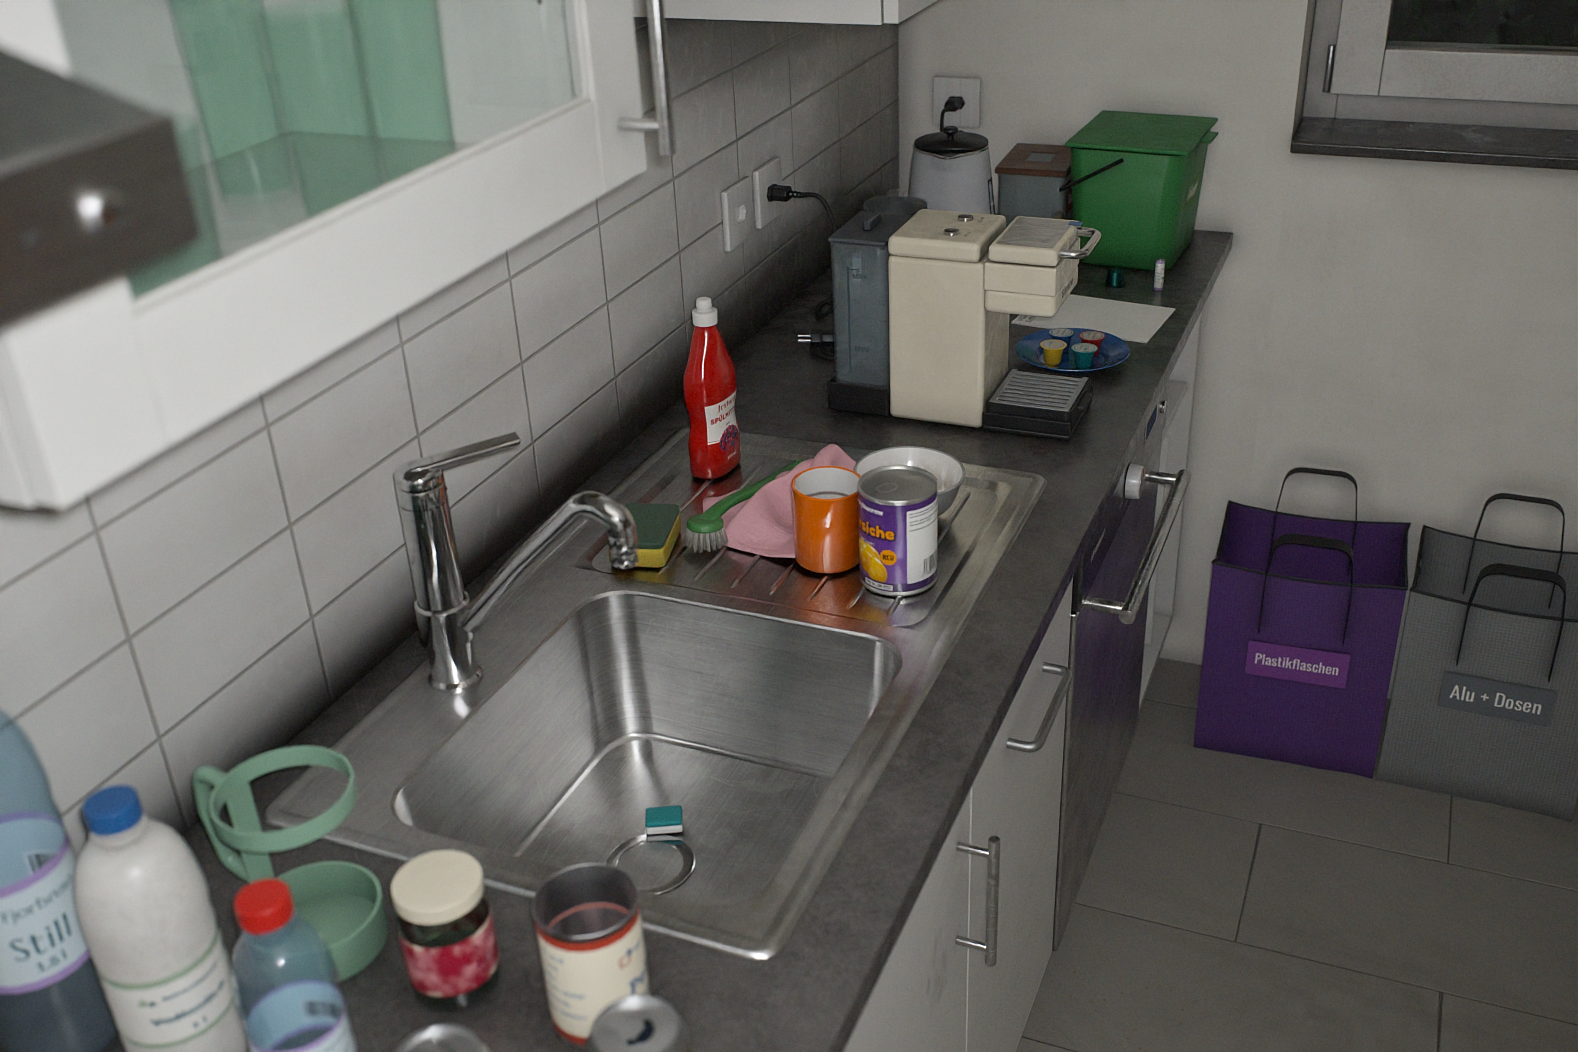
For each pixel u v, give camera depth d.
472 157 0.967
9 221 0.506
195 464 1.250
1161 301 2.332
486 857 1.259
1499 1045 2.165
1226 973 2.308
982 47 2.631
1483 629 2.482
